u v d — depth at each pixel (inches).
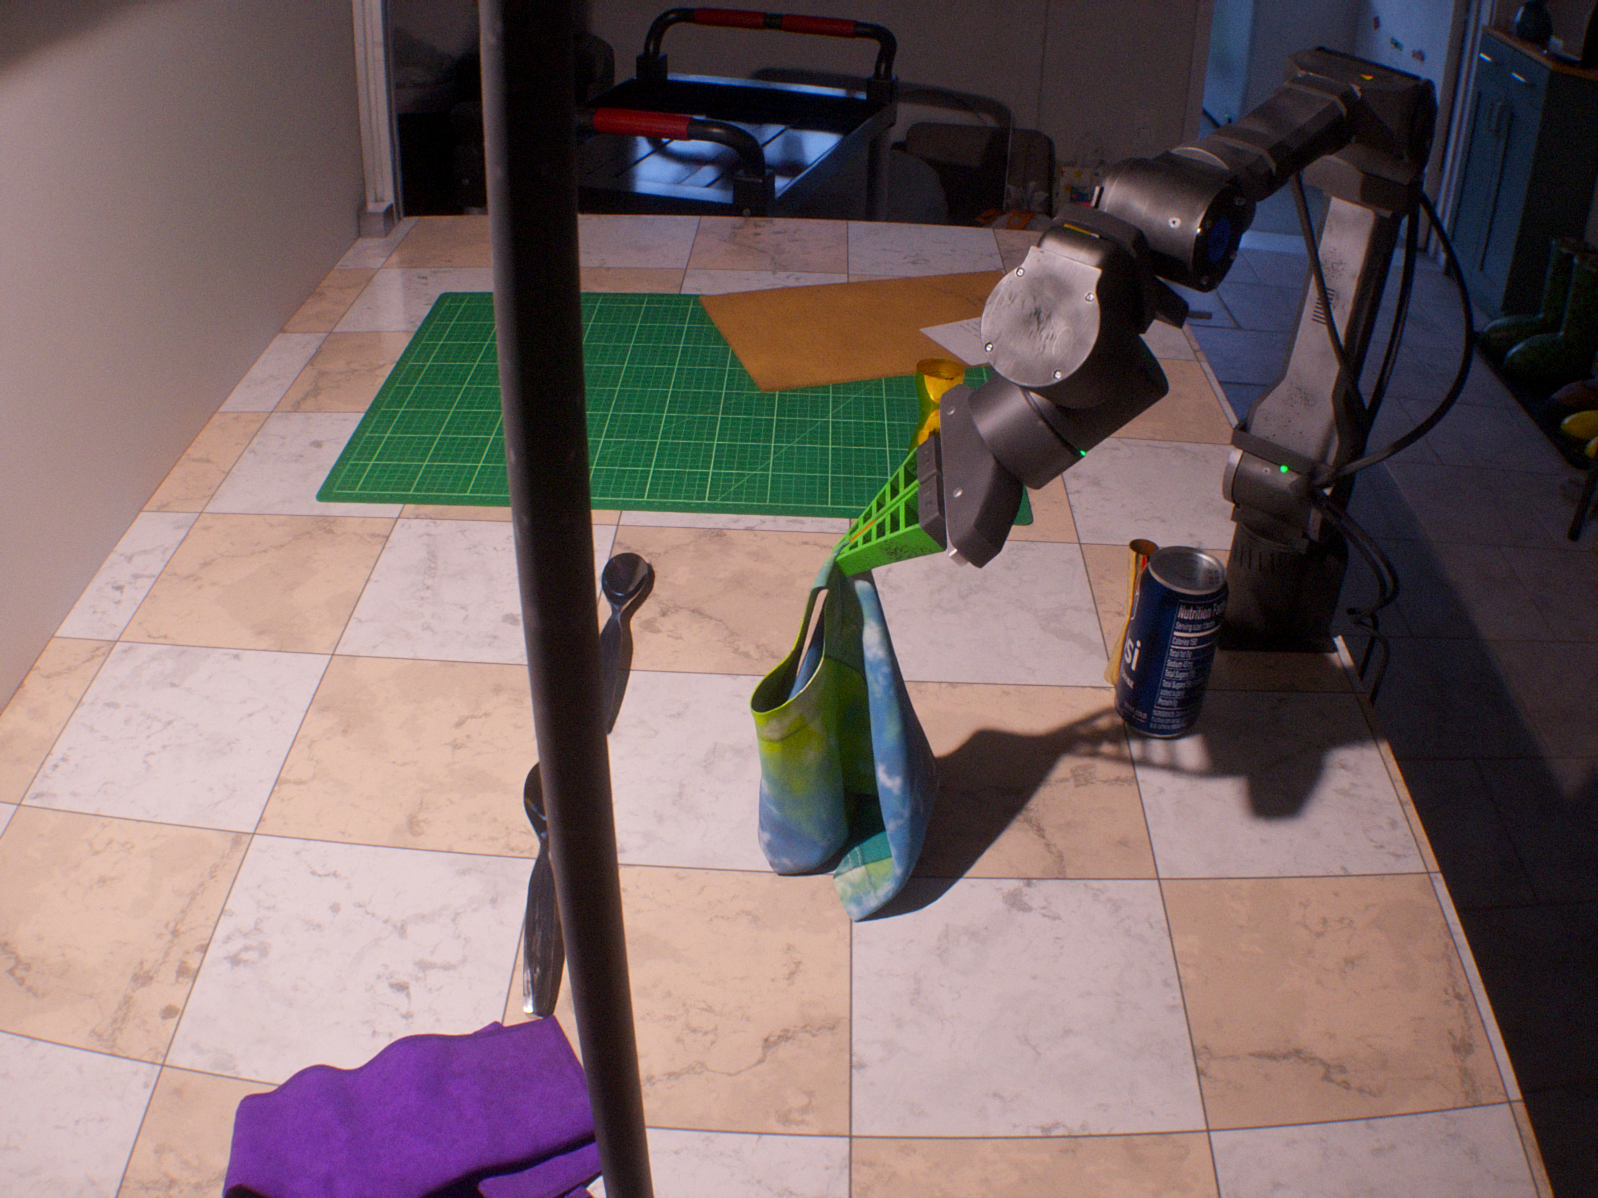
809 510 44.18
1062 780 34.18
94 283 38.49
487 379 51.38
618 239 64.22
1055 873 31.50
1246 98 190.85
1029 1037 27.50
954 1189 24.37
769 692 29.60
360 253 62.87
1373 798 33.64
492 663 37.32
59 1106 24.04
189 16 42.33
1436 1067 26.36
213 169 46.58
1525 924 70.35
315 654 37.29
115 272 39.84
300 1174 23.01
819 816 30.38
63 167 35.44
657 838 32.11
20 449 34.85
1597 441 117.05
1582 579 101.03
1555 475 115.71
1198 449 48.83
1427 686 88.93
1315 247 31.77
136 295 41.57
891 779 29.64
